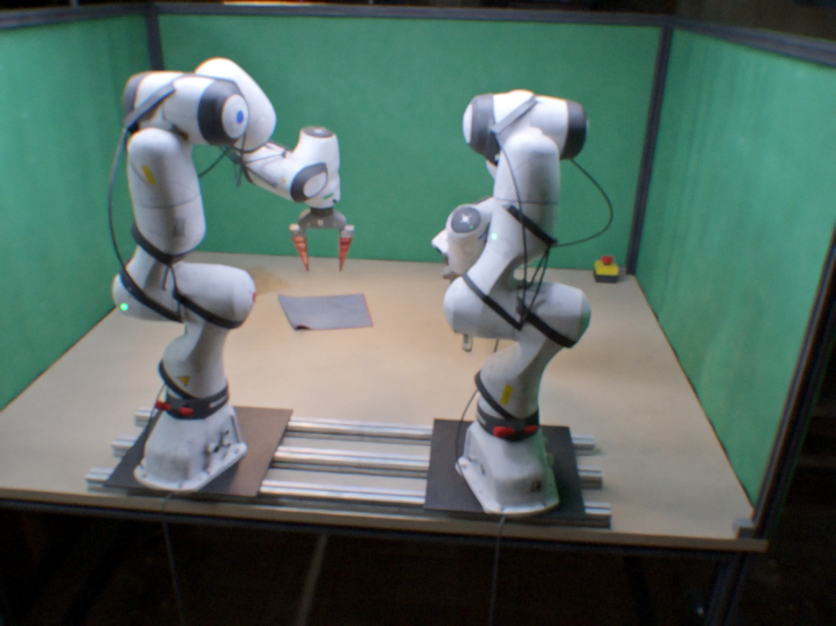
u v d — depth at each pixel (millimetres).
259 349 1868
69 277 1834
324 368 1785
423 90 2224
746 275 1441
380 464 1396
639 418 1608
